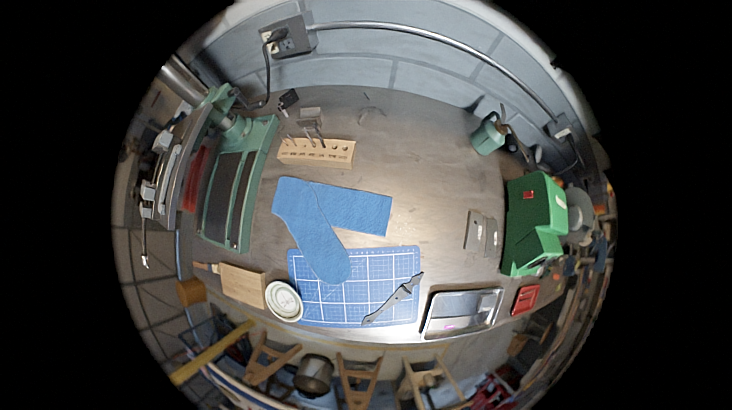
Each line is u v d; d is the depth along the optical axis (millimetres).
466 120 319
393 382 1058
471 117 321
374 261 289
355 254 290
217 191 266
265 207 300
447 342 1107
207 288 1133
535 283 282
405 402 750
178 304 918
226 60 134
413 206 300
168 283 825
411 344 1113
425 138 312
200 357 298
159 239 772
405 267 288
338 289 285
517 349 859
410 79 286
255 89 306
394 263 289
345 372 844
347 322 279
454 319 274
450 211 300
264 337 1013
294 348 1007
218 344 559
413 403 709
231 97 166
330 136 312
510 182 276
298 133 313
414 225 298
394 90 324
